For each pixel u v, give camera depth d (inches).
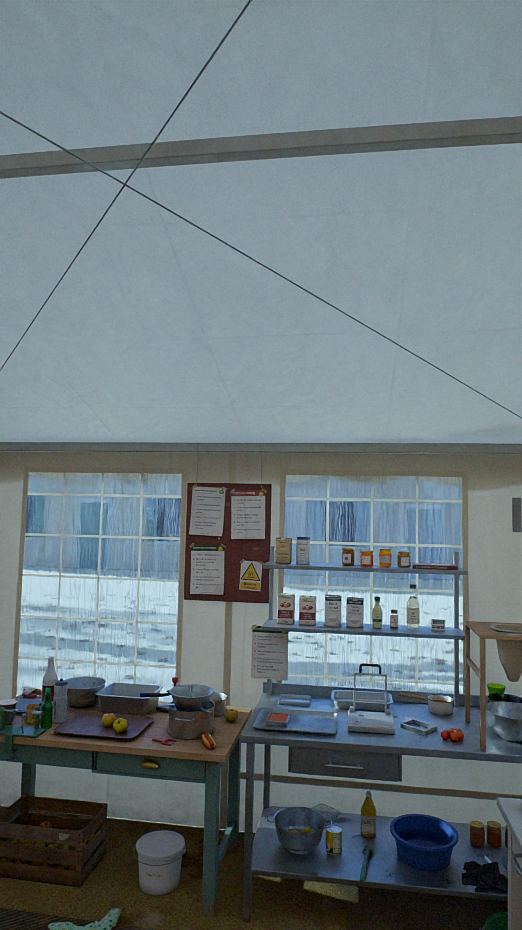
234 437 139.59
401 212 74.24
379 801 131.43
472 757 99.77
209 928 102.33
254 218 76.57
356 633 120.81
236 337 100.51
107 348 106.49
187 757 106.08
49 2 53.73
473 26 53.80
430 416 122.91
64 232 81.08
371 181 70.38
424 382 110.51
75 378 117.11
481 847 113.09
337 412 123.94
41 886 112.73
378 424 128.18
